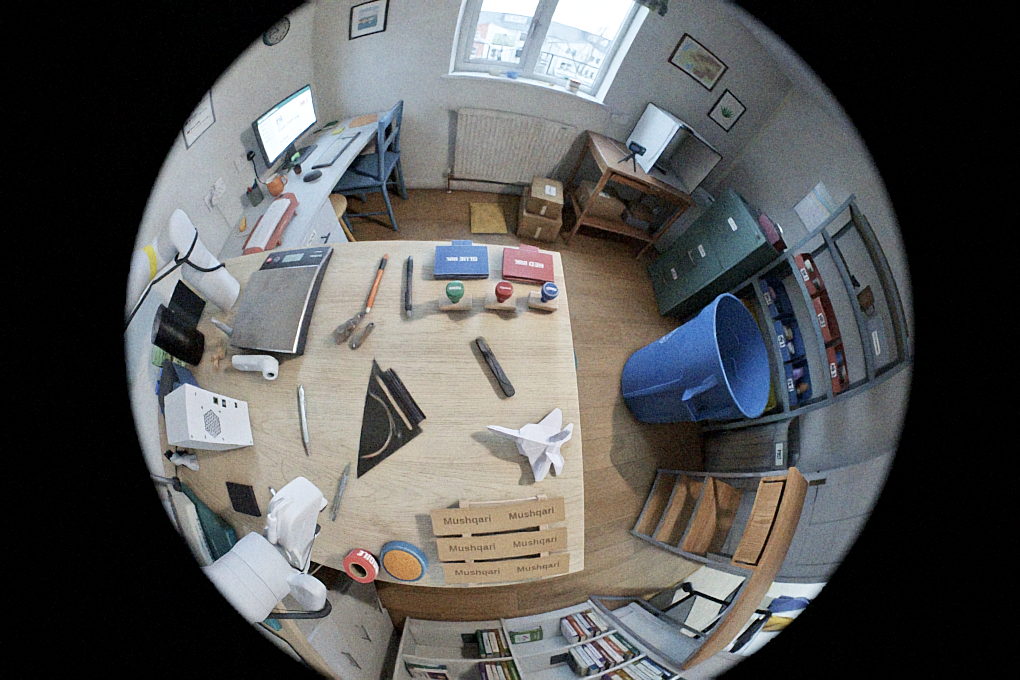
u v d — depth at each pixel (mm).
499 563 289
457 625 663
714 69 508
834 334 597
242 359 266
